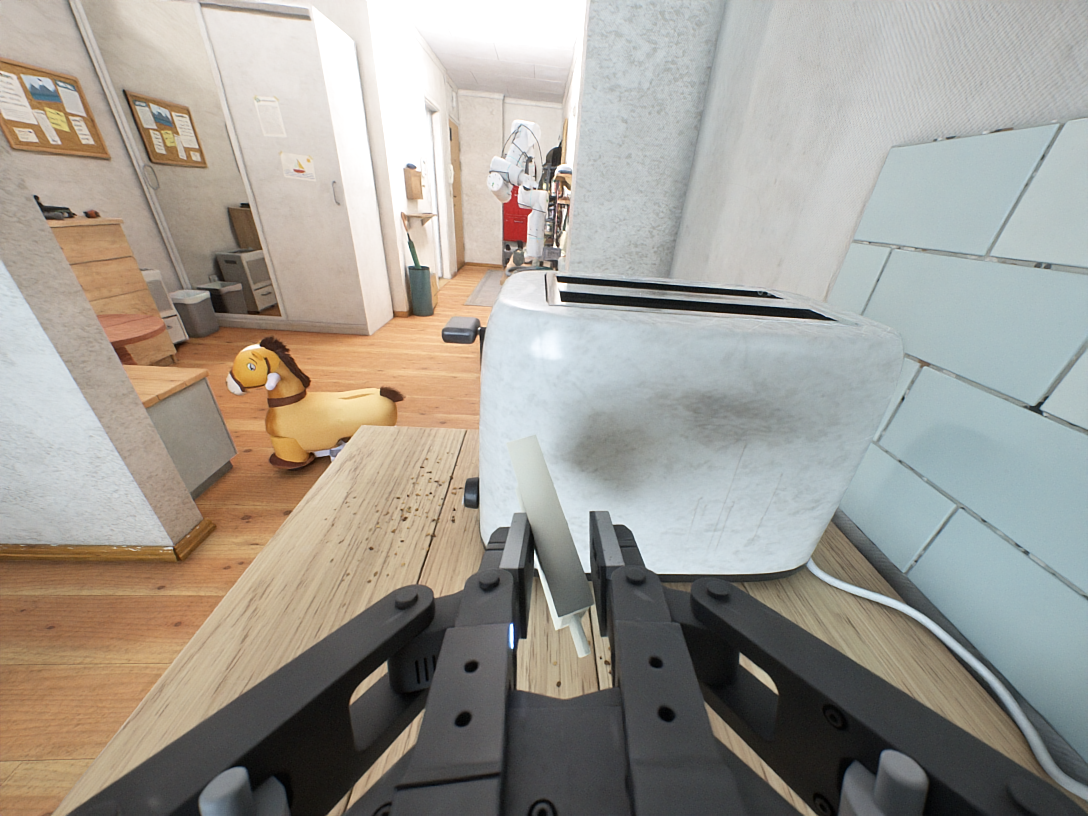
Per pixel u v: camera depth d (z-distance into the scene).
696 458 0.220
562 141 5.150
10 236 0.811
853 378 0.204
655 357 0.192
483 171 6.114
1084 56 0.216
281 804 0.056
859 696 0.063
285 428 1.539
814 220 0.422
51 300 0.885
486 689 0.059
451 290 4.958
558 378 0.196
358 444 0.400
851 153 0.376
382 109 2.998
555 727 0.059
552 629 0.244
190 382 1.397
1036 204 0.228
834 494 0.247
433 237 4.581
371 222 3.160
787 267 0.464
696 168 0.751
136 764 0.174
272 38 2.327
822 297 0.405
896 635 0.259
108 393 1.012
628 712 0.055
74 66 2.236
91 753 0.821
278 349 1.493
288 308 3.117
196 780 0.052
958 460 0.263
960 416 0.263
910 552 0.293
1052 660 0.212
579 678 0.220
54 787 0.772
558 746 0.057
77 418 0.985
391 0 3.038
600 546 0.111
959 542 0.260
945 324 0.275
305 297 3.081
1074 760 0.208
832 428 0.217
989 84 0.261
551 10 3.035
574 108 3.879
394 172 3.298
